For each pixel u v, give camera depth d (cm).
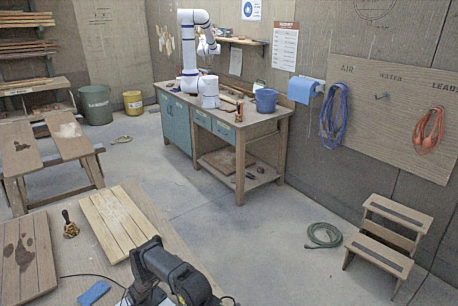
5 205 274.8
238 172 257.3
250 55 297.1
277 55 265.9
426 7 163.2
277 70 271.8
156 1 439.0
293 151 284.1
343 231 242.9
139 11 474.5
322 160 256.9
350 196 242.5
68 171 330.9
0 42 366.8
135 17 474.0
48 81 398.2
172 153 370.7
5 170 192.2
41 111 407.7
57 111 407.4
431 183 186.8
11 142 231.5
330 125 230.7
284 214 263.1
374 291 191.9
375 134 207.0
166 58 464.7
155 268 68.2
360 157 224.6
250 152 336.4
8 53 375.4
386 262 183.2
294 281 199.2
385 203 200.1
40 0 391.2
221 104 282.4
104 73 475.5
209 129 279.4
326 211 266.6
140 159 356.5
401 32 177.1
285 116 260.8
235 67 321.2
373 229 198.7
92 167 228.1
